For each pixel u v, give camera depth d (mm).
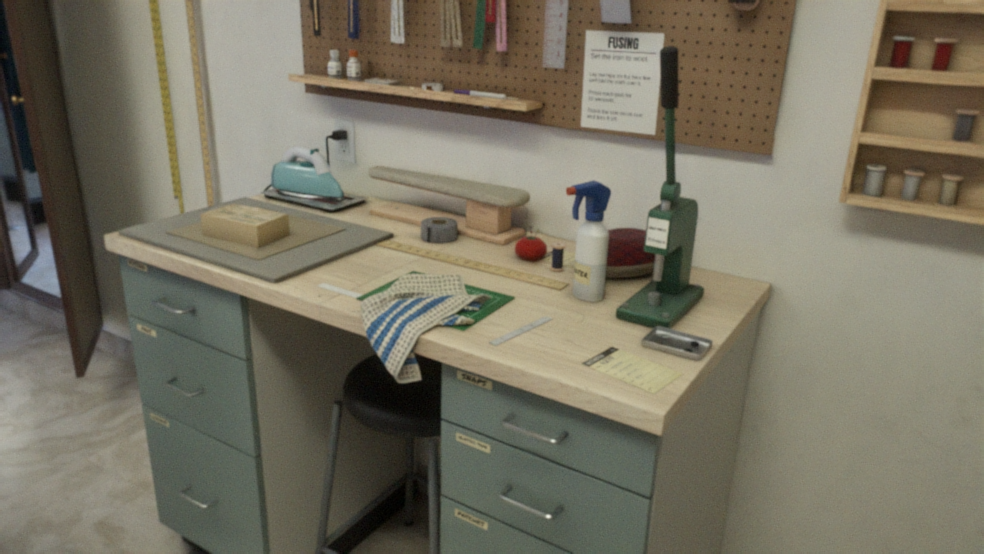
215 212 1680
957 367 1415
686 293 1423
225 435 1715
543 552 1286
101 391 2812
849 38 1355
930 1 1222
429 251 1657
